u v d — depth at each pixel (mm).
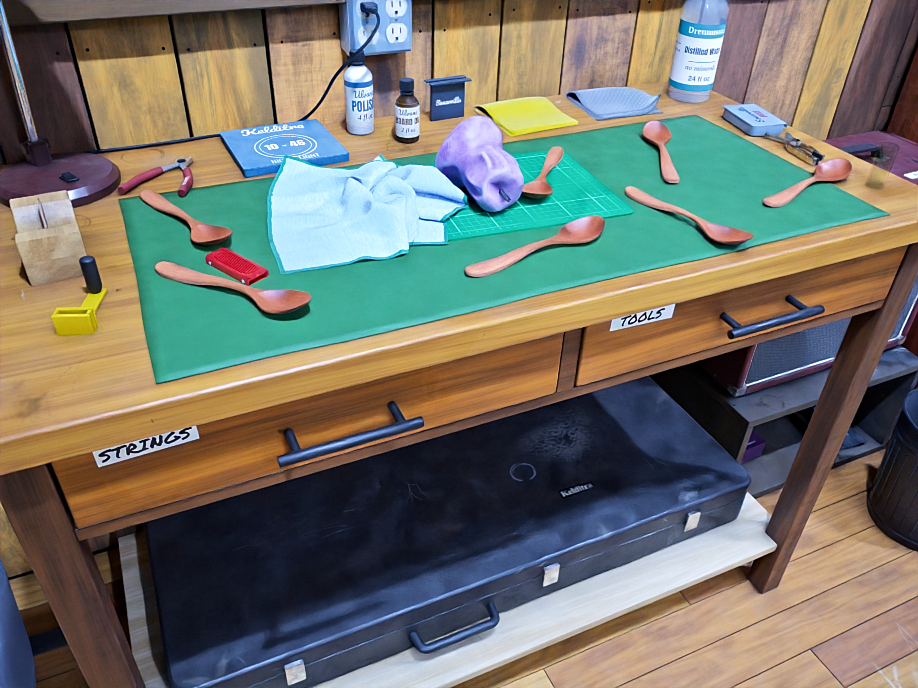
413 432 841
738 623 1466
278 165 1043
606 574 1376
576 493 1385
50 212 844
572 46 1371
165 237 888
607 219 960
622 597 1338
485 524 1321
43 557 720
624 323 889
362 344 732
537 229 932
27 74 1039
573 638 1429
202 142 1128
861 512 1705
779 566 1478
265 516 1320
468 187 956
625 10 1376
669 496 1387
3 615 1053
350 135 1169
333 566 1240
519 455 1461
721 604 1499
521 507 1355
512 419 1544
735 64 1551
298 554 1257
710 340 979
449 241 900
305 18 1150
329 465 819
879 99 1791
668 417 1563
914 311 1689
